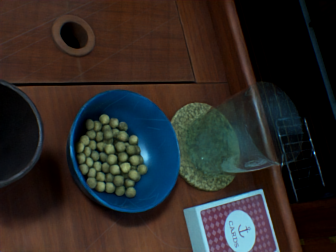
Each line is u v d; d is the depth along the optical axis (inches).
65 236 12.12
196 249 14.31
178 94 16.13
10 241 11.24
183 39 17.12
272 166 16.40
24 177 11.93
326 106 74.35
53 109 13.01
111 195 12.85
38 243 11.64
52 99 13.09
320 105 73.37
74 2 14.57
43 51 13.37
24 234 11.50
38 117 9.23
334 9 73.39
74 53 13.87
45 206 12.04
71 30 14.71
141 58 15.58
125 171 12.96
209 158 15.86
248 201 15.63
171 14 17.13
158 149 13.86
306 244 54.16
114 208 11.50
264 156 16.59
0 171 11.13
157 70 15.86
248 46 66.46
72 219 12.38
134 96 13.02
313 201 53.36
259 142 16.75
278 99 67.06
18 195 11.69
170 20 17.00
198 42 17.58
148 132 13.94
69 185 12.62
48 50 13.48
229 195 16.18
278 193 16.22
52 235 11.92
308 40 77.03
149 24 16.28
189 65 16.90
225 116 17.26
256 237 15.35
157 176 13.53
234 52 17.48
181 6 17.60
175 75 16.32
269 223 15.93
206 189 15.37
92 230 12.64
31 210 11.78
